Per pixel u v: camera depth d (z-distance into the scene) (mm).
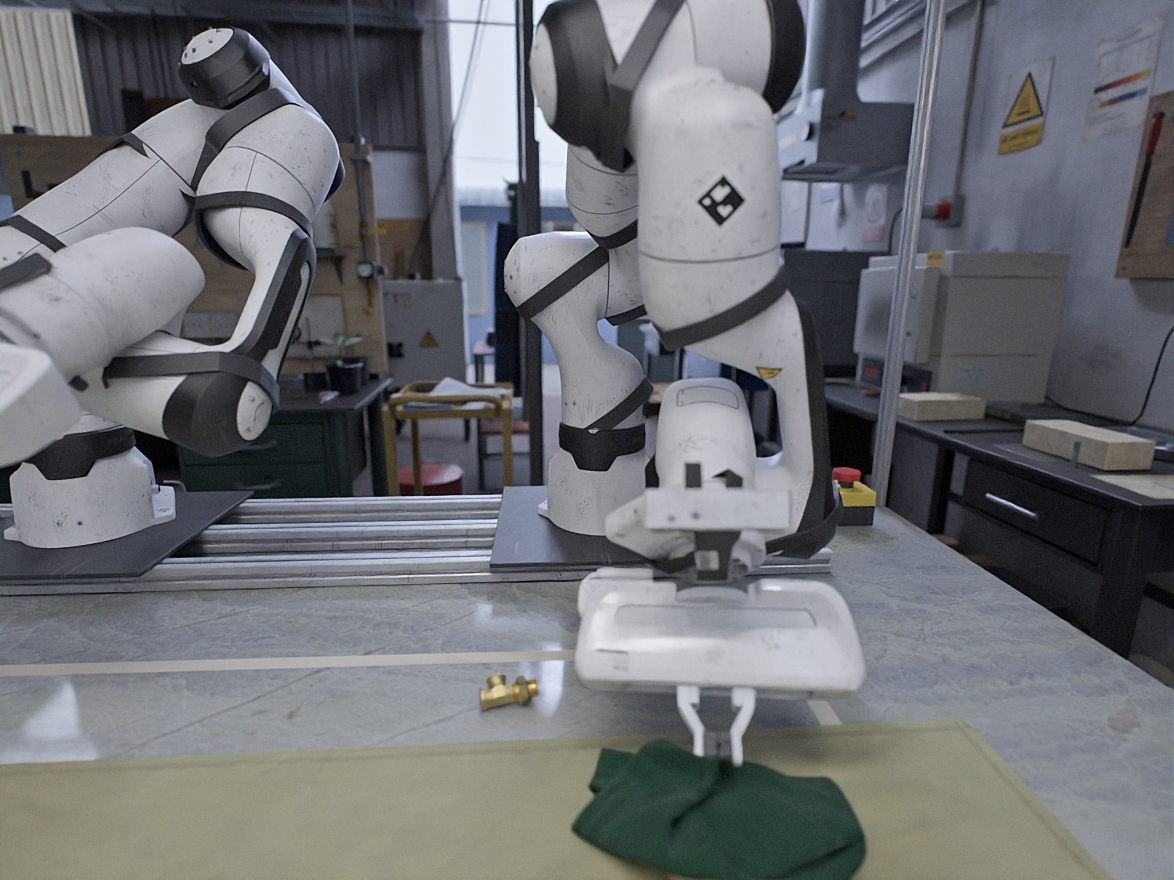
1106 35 1929
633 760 437
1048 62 2134
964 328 1993
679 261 460
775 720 527
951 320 1981
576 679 581
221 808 435
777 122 4176
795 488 567
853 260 2938
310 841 410
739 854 373
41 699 549
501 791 451
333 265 2214
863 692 565
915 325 2043
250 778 462
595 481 819
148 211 767
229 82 699
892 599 734
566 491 844
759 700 553
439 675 586
